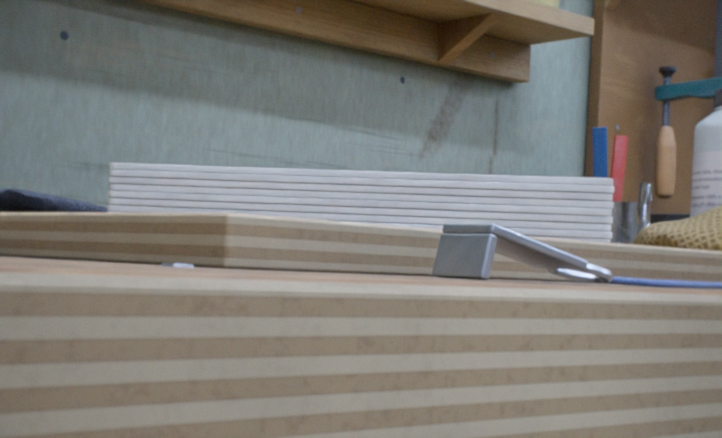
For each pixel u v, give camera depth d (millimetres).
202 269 209
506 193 515
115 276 141
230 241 239
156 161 1073
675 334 221
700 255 364
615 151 1323
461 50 1279
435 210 520
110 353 140
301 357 160
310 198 530
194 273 152
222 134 1122
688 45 1620
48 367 135
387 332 171
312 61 1196
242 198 536
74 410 137
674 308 221
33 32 992
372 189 526
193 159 1100
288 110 1176
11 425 132
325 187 529
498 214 516
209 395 150
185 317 147
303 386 160
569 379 200
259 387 155
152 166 544
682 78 1612
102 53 1035
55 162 1006
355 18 1204
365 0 1198
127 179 546
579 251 322
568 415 200
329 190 529
